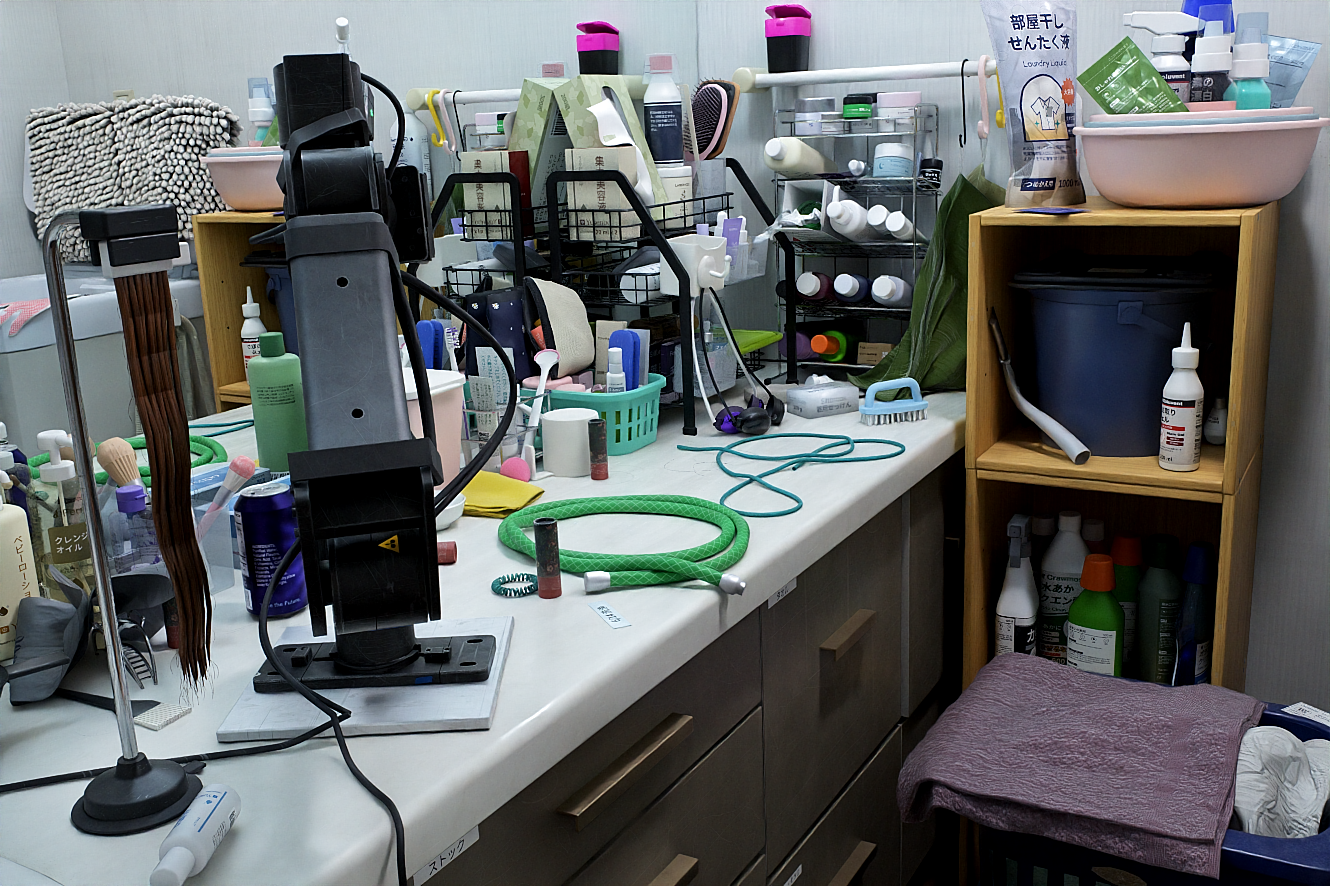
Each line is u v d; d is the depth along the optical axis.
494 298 1.789
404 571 0.773
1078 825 1.430
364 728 0.969
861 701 1.701
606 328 1.847
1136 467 1.744
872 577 1.696
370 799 0.879
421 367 0.826
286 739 0.972
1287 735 1.496
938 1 2.039
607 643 1.123
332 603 0.787
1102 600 1.840
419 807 0.873
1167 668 1.875
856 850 1.727
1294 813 1.450
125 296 0.746
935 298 2.006
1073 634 1.870
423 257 1.000
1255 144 1.595
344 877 0.810
